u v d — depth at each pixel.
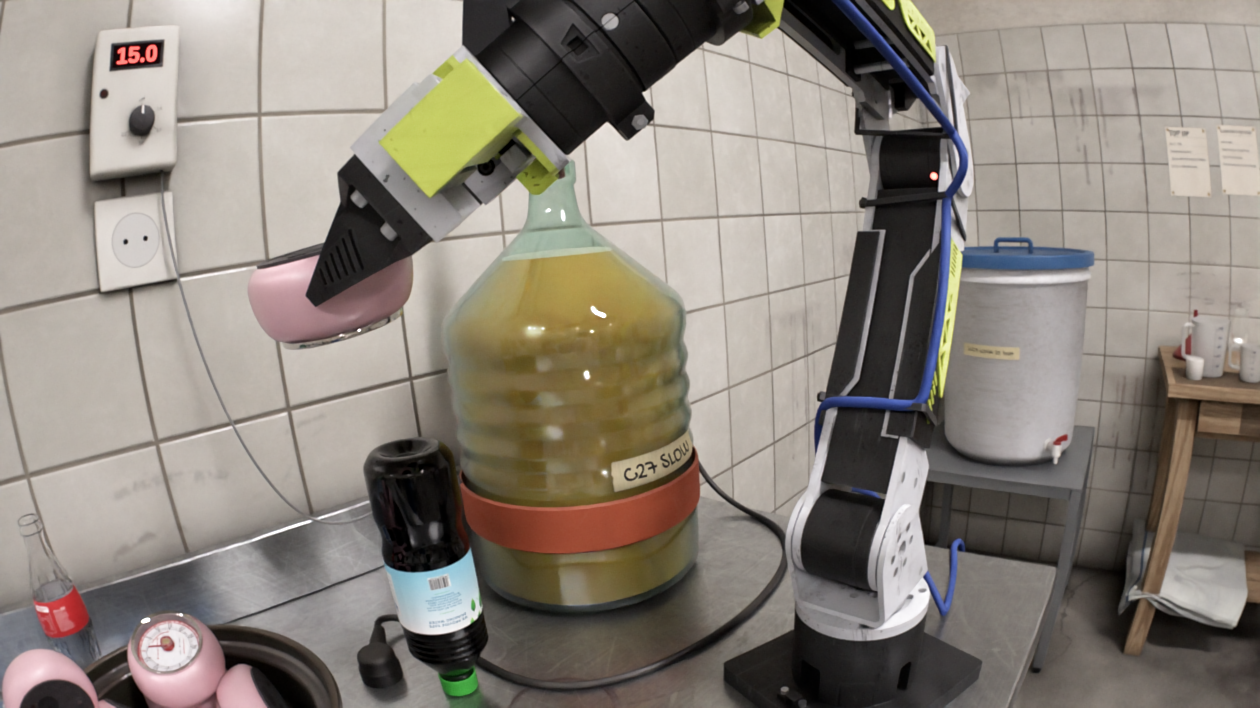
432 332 0.724
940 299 0.356
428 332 0.720
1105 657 1.304
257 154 0.552
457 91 0.157
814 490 0.386
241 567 0.531
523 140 0.221
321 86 0.594
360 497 0.662
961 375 1.504
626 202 0.944
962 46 1.790
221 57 0.505
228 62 0.512
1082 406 1.741
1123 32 1.396
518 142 0.237
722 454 1.162
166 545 0.494
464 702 0.432
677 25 0.220
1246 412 1.017
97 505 0.440
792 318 1.320
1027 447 1.397
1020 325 1.347
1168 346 1.478
